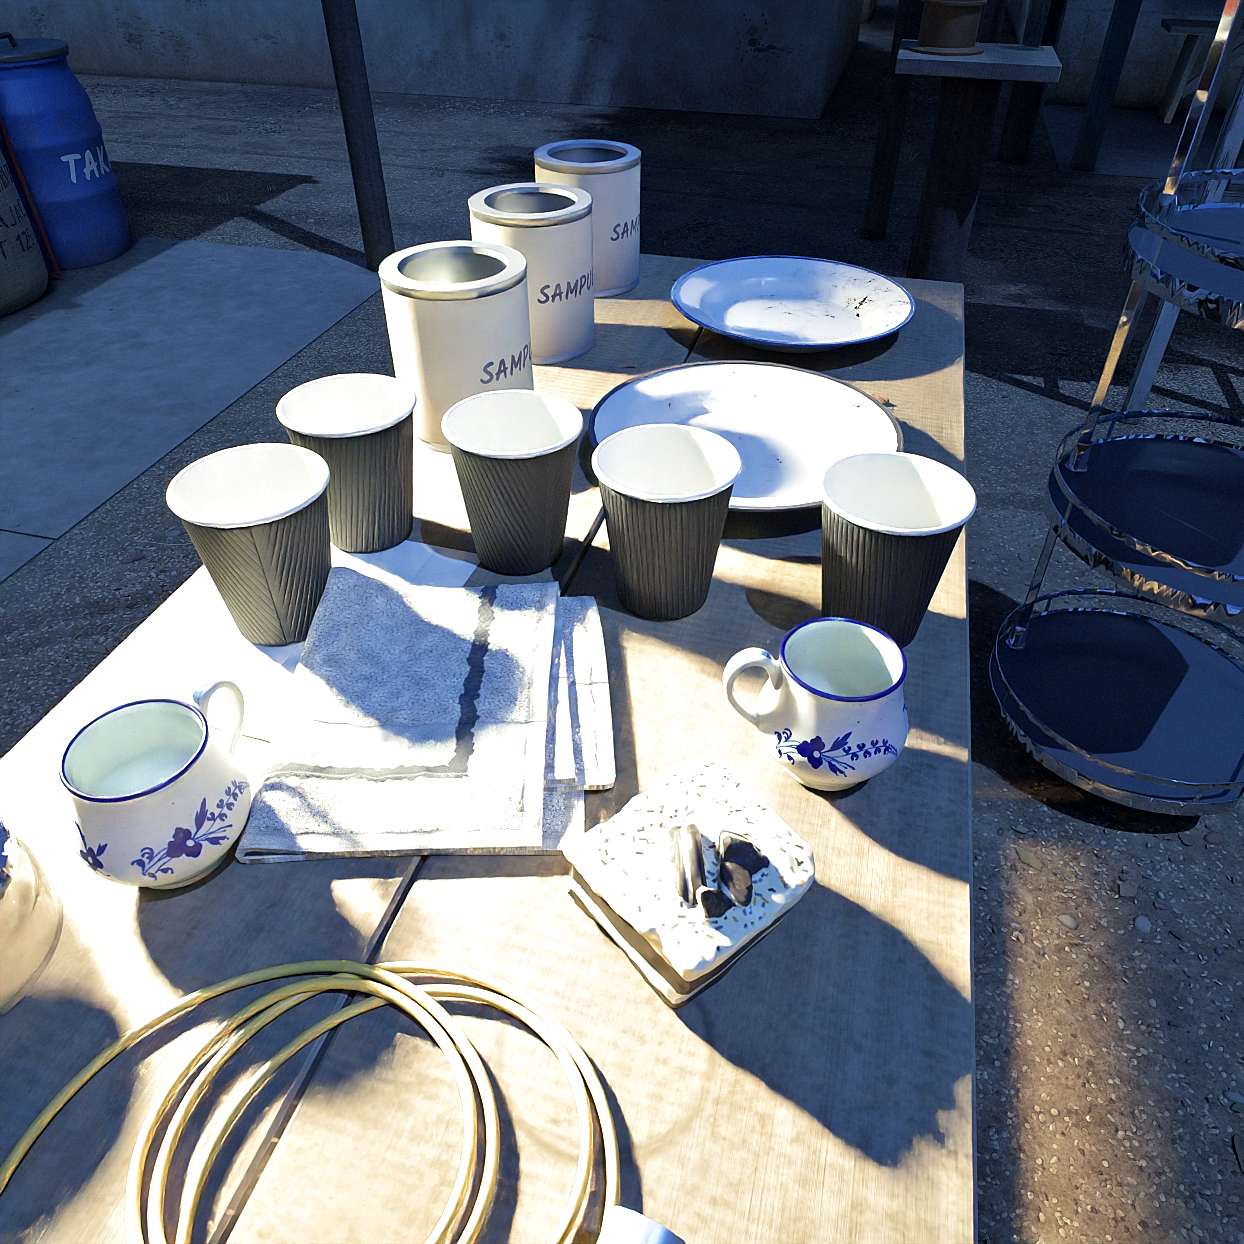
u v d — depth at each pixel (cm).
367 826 42.1
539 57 523.1
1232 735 144.3
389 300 64.5
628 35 505.5
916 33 311.1
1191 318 295.1
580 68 521.2
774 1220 31.1
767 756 46.9
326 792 42.8
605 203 88.3
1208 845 138.8
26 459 223.1
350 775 43.6
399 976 37.7
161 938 38.8
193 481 50.3
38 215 302.4
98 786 41.0
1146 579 117.5
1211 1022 118.2
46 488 213.2
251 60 563.9
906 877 41.5
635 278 95.5
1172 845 139.1
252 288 309.0
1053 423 240.7
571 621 53.5
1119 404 249.2
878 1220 31.1
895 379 80.0
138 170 420.8
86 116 307.6
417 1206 31.3
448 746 45.1
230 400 247.1
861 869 41.8
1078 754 136.3
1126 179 418.6
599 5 500.4
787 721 42.4
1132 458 141.5
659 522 49.5
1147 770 138.8
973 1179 32.1
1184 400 251.2
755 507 59.4
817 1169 32.3
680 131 482.6
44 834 42.8
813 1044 35.7
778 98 505.6
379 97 543.3
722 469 53.2
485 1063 35.0
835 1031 36.1
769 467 67.8
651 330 87.5
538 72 527.9
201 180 408.7
